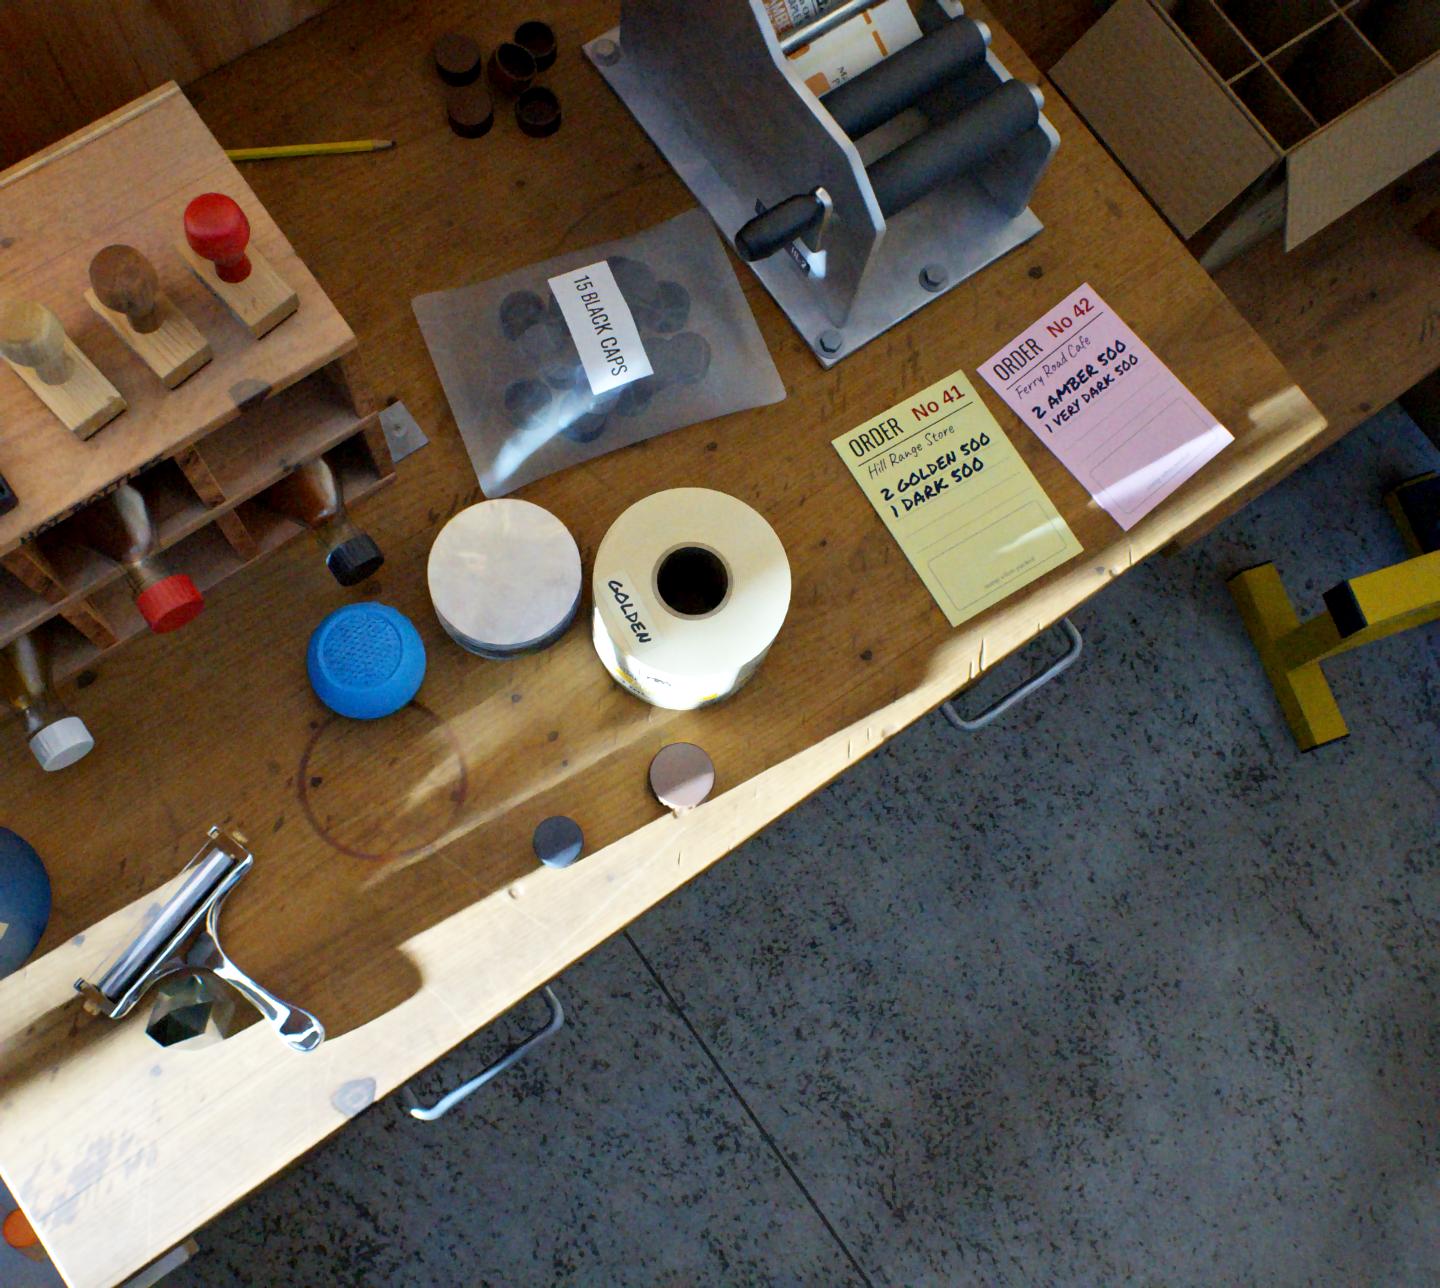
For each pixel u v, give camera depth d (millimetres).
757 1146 1799
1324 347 1409
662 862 970
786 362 1059
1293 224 1223
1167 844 1924
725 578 935
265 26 1074
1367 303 1424
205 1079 918
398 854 958
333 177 1065
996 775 1928
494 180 1074
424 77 1089
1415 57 1359
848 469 1043
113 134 830
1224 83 1189
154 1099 913
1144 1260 1802
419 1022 935
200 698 972
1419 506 2000
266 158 1065
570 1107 1793
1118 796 1934
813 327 1057
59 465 784
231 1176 906
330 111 1077
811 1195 1790
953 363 1068
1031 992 1866
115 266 731
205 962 924
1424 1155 1856
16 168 822
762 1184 1789
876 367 1063
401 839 961
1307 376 1401
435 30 1099
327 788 965
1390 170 1252
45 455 785
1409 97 1212
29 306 724
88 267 811
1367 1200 1838
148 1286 1127
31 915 905
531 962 949
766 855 1881
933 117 1097
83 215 818
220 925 940
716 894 1865
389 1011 935
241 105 1073
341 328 814
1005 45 1133
